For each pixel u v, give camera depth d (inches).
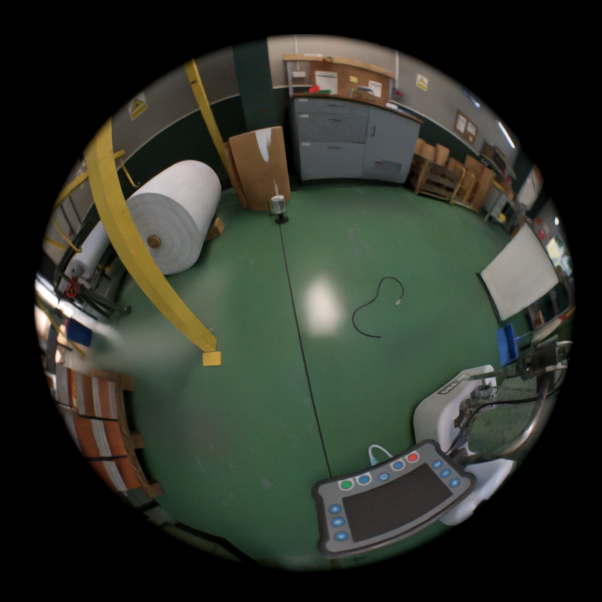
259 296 27.20
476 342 19.63
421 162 33.80
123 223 6.14
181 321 16.07
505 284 16.89
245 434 16.96
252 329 24.56
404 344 21.90
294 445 16.24
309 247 31.81
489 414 4.93
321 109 19.41
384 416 17.25
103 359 20.09
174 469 10.52
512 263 13.09
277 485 12.40
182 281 30.51
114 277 39.27
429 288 26.16
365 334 22.95
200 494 8.39
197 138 26.08
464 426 7.10
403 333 22.72
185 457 13.02
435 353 20.46
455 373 18.06
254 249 32.65
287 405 19.19
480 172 25.22
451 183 36.94
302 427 17.59
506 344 16.73
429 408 13.52
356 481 5.80
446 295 25.19
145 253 10.04
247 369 21.70
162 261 26.39
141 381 19.35
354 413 18.06
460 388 12.22
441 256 30.18
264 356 22.56
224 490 10.51
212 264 31.82
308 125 24.68
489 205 37.75
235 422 17.82
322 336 23.54
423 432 12.28
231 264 31.19
